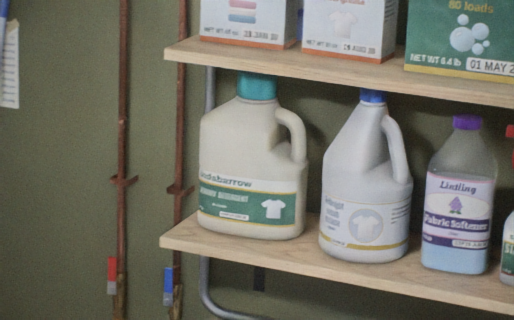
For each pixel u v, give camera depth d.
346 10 2.293
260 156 2.398
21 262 2.879
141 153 2.703
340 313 2.626
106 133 2.721
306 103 2.542
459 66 2.226
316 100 2.533
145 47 2.640
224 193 2.440
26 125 2.788
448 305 2.537
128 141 2.707
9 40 2.750
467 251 2.310
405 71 2.255
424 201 2.503
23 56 2.749
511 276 2.284
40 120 2.772
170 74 2.634
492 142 2.426
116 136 2.714
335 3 2.299
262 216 2.429
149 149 2.694
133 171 2.720
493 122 2.416
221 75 2.594
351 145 2.323
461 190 2.283
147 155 2.699
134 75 2.664
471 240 2.303
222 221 2.456
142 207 2.733
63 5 2.684
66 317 2.872
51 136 2.772
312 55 2.335
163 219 2.722
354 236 2.340
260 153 2.397
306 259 2.365
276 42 2.358
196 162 2.661
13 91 2.778
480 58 2.211
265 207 2.423
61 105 2.744
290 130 2.420
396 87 2.201
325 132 2.543
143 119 2.682
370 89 2.319
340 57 2.320
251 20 2.362
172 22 2.604
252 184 2.417
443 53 2.230
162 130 2.672
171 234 2.451
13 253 2.881
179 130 2.615
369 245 2.341
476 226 2.295
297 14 2.405
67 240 2.821
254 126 2.391
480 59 2.211
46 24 2.710
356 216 2.330
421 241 2.469
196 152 2.656
